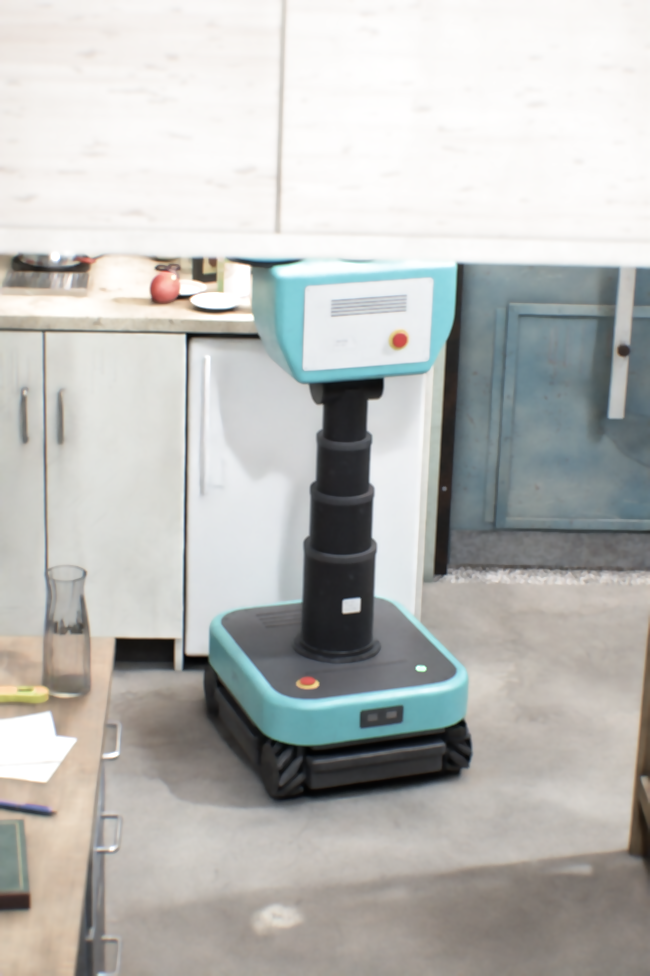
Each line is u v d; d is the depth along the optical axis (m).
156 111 1.149
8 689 3.707
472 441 6.148
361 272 4.783
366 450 5.000
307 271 4.745
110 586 5.505
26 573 5.485
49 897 3.144
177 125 1.152
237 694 5.130
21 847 3.221
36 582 5.494
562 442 6.156
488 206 1.173
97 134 1.152
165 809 4.956
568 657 5.761
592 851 4.846
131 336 5.288
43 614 5.524
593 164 1.168
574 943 4.502
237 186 1.165
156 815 4.930
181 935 4.482
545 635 5.882
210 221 1.171
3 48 1.135
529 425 6.135
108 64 1.140
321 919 4.556
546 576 6.249
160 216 1.169
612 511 6.231
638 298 6.026
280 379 5.355
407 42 1.143
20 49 1.136
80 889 3.167
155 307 5.351
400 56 1.145
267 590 5.541
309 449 5.418
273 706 4.936
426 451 5.519
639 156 1.167
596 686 5.607
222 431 5.394
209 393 5.320
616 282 6.008
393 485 5.458
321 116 1.154
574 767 5.203
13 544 5.457
